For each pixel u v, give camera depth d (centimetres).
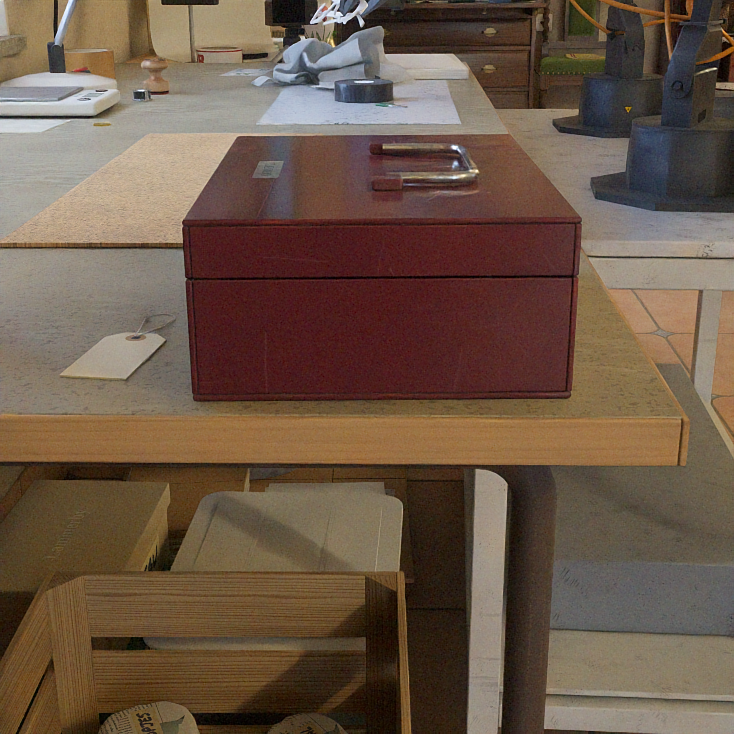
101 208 93.0
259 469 210.5
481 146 69.4
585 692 130.5
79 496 160.9
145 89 164.3
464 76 189.5
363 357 52.9
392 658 125.9
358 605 127.1
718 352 284.9
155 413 52.4
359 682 130.6
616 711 129.2
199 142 125.3
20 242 82.2
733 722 128.5
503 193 55.9
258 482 210.2
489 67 529.0
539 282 51.7
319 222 50.7
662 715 128.9
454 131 134.6
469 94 169.6
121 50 264.5
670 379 196.4
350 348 52.8
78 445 52.7
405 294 51.9
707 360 214.1
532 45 525.3
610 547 141.2
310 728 119.7
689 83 123.0
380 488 205.0
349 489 204.7
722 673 133.2
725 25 548.3
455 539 194.9
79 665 128.7
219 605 127.3
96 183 103.2
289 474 213.3
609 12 176.7
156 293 71.0
